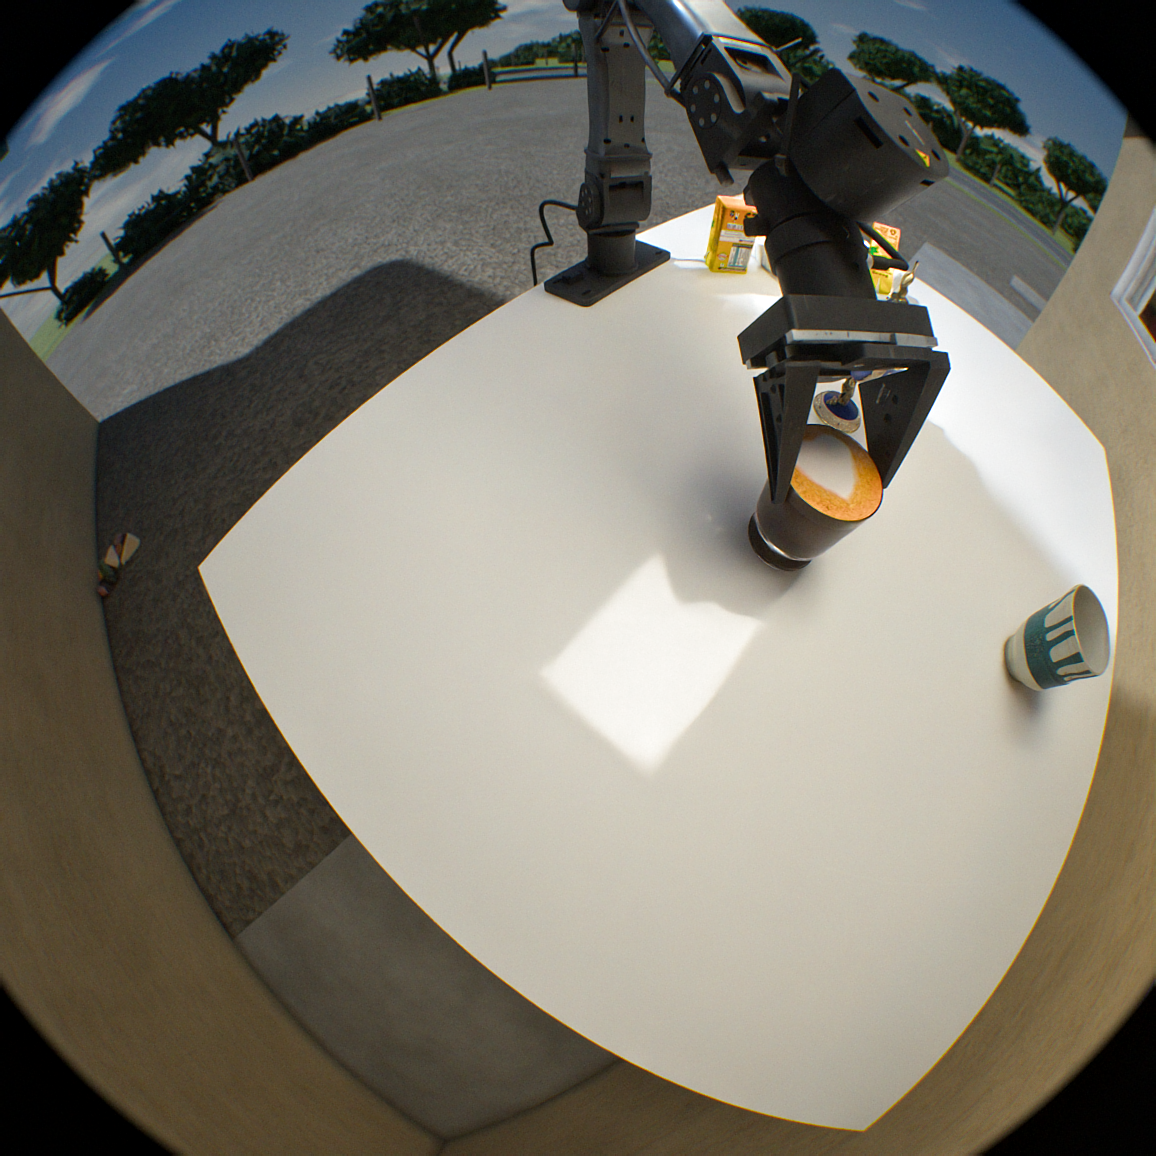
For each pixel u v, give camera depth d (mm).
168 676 1005
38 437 941
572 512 344
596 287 460
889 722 263
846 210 140
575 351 424
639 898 229
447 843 248
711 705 280
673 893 229
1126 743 211
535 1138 360
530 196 2161
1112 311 461
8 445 674
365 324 1620
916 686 271
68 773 527
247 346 1693
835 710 271
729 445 367
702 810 252
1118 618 335
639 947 214
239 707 971
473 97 5900
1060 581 292
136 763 850
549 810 257
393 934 737
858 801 242
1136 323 352
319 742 276
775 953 202
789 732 268
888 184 110
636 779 263
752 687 283
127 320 2538
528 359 422
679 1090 380
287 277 2000
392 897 779
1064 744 223
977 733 248
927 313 160
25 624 601
